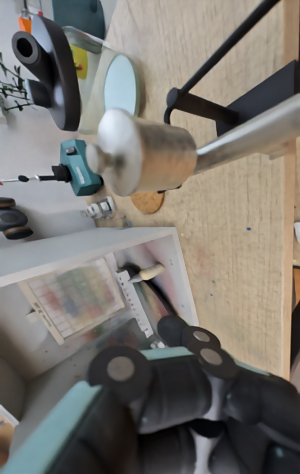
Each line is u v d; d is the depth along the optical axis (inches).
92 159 2.06
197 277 9.47
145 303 15.68
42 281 17.52
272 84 3.74
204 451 2.16
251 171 4.97
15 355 17.59
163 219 9.79
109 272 21.99
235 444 2.14
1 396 14.25
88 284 20.46
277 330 6.60
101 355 2.22
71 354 21.18
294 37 3.72
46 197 21.74
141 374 2.01
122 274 17.21
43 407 15.70
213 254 7.69
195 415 2.01
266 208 5.07
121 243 7.17
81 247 7.75
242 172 5.19
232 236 6.46
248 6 3.66
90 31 11.29
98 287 21.30
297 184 20.03
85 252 6.32
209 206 6.74
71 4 10.00
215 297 8.91
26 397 16.94
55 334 18.86
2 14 17.47
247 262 6.40
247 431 2.04
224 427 2.34
